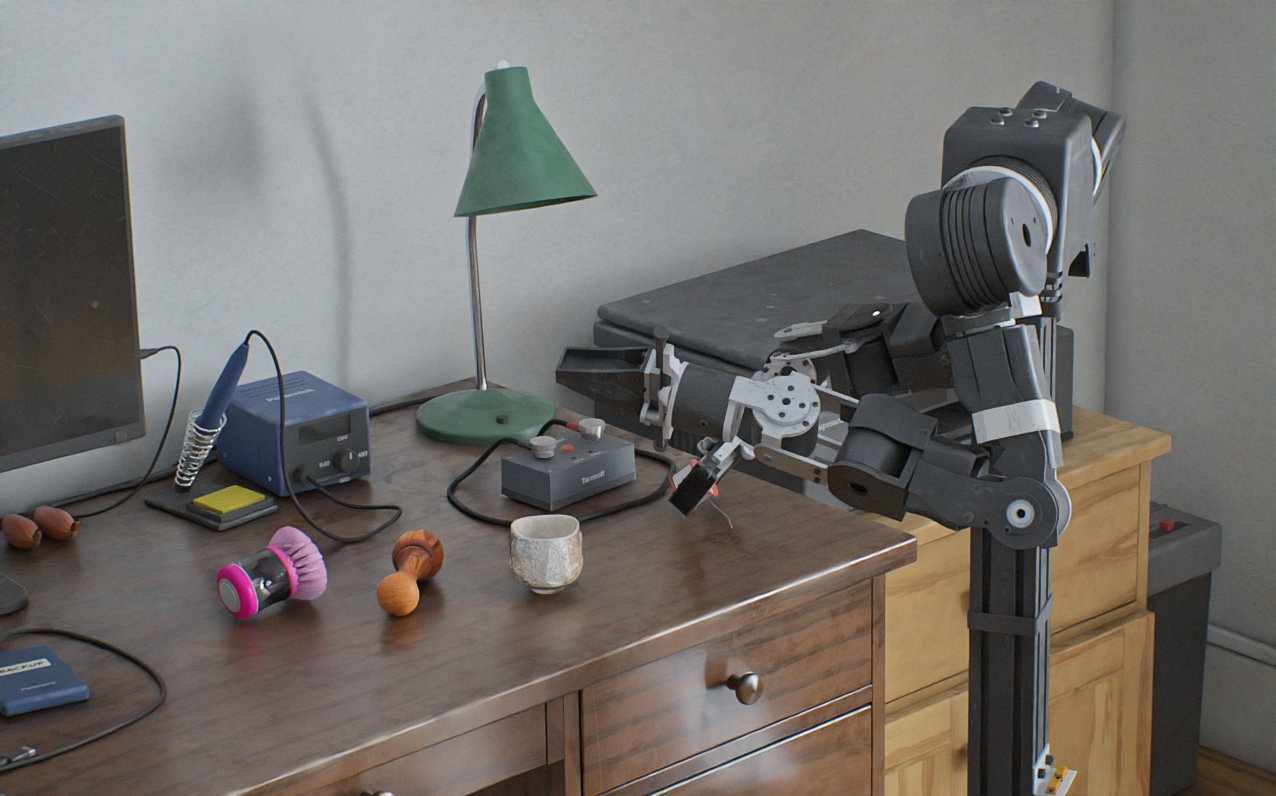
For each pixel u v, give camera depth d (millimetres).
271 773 3061
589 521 3598
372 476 3728
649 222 4183
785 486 3870
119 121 3405
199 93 3708
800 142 4321
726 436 3017
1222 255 4615
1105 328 4795
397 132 3898
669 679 3388
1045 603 3239
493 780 3263
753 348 3893
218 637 3339
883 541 3533
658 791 3416
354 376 3937
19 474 3668
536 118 3637
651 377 3011
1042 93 3226
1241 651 4734
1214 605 4767
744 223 4289
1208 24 4543
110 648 3314
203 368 3795
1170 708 4622
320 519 3616
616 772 3369
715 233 4260
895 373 3453
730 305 4035
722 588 3428
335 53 3815
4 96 3550
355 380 3939
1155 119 4645
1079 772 4192
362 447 3703
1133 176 4696
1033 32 4559
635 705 3365
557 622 3358
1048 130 3064
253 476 3698
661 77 4142
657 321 3986
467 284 4016
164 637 3341
